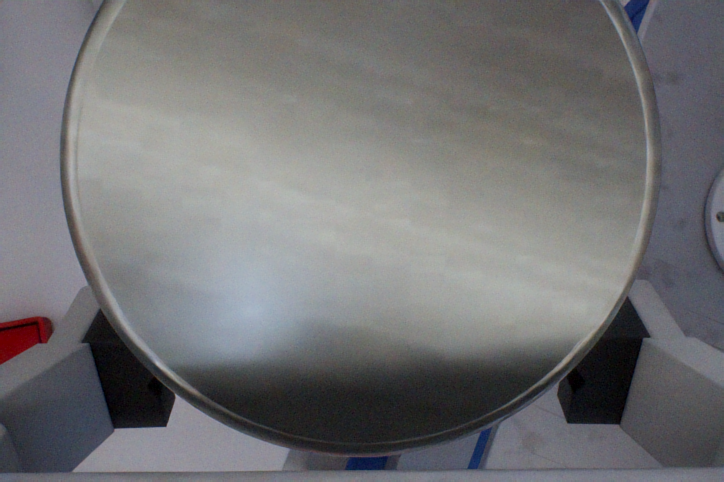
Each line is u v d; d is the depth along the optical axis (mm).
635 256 89
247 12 81
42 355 96
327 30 82
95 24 80
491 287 88
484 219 87
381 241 86
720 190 523
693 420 94
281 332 87
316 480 67
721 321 521
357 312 88
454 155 85
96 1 419
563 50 84
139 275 85
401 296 88
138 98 82
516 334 90
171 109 82
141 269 85
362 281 87
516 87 84
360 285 87
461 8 82
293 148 84
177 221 84
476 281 88
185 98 82
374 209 86
